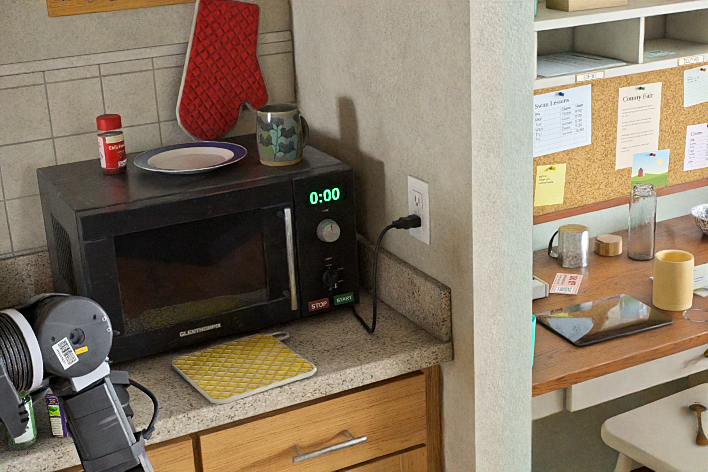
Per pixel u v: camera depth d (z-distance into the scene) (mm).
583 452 3016
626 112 2735
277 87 2282
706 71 2822
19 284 2129
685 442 2395
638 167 2804
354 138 2088
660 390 3092
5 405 1257
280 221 1900
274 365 1804
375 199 2056
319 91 2195
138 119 2163
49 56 2057
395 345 1876
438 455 2003
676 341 2193
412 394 1910
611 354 2147
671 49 2562
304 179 1899
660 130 2806
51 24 2043
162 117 2184
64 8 2031
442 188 1817
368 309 2034
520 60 1707
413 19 1798
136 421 1661
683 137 2850
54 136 2095
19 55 2032
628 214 2851
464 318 1834
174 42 2162
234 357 1841
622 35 2441
